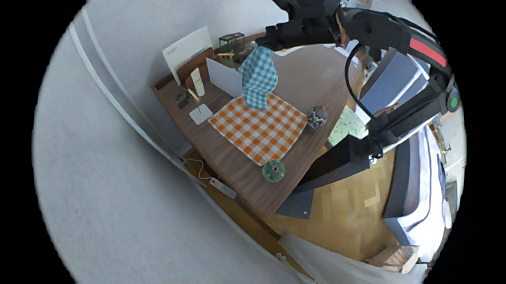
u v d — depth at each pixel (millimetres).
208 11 397
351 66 653
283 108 436
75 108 94
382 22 61
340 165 389
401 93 552
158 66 449
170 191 411
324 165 507
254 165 358
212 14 424
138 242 117
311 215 984
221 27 523
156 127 680
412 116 123
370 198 1029
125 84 367
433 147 559
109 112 270
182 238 238
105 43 172
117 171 184
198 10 362
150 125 572
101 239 59
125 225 117
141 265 87
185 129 352
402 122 152
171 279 107
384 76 900
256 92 440
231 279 221
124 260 70
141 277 70
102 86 193
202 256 235
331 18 118
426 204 357
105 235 70
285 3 144
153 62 414
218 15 448
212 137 384
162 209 266
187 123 399
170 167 670
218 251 326
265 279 344
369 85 1249
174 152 960
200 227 385
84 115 126
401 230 630
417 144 809
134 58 327
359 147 328
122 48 251
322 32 143
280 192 333
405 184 780
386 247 753
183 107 419
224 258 310
